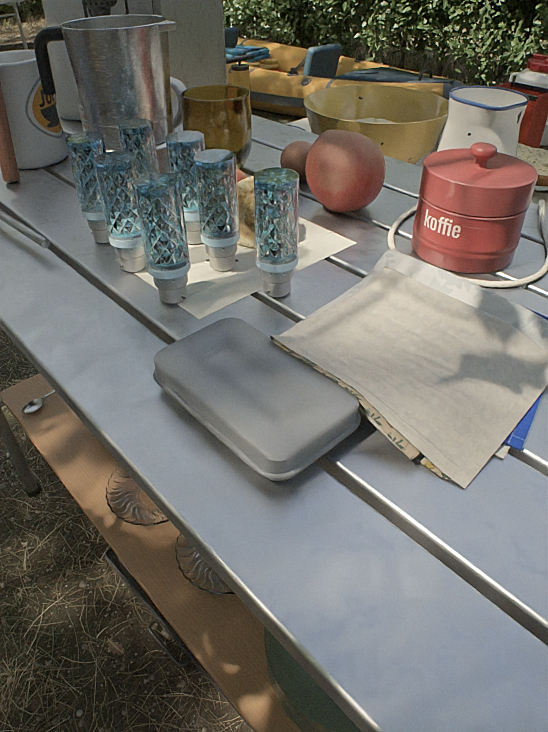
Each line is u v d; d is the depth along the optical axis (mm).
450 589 239
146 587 728
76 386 346
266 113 3638
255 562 250
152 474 291
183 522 268
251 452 278
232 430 284
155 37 474
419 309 378
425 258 464
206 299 423
